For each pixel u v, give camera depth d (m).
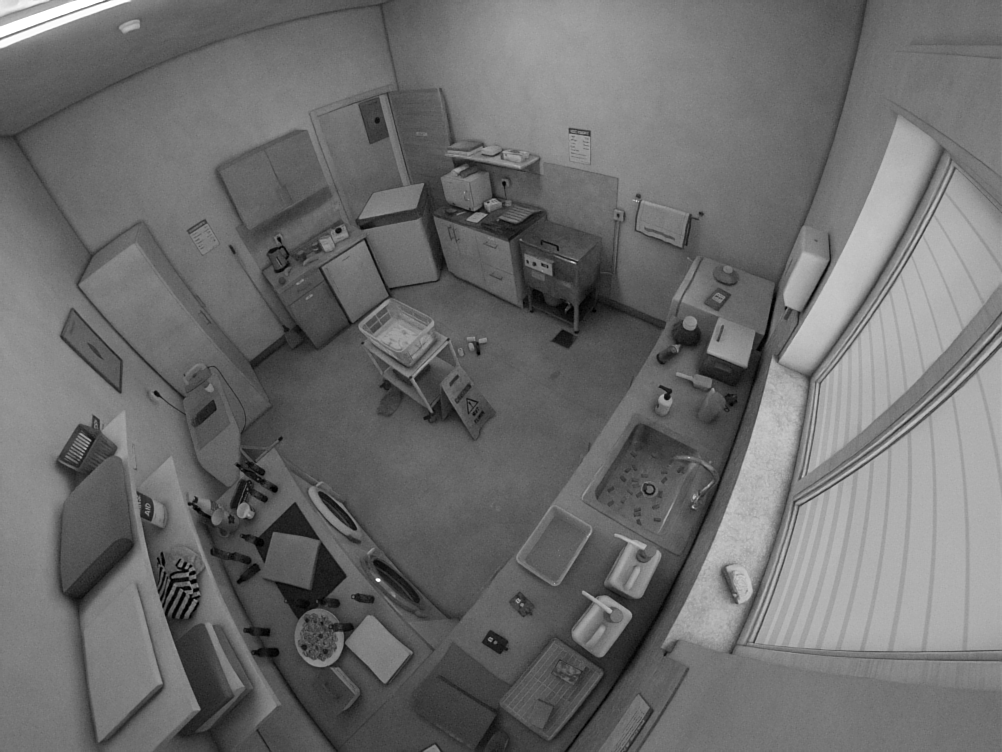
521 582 1.141
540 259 2.923
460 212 3.434
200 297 2.492
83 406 0.807
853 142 1.083
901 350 0.664
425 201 3.789
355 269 3.373
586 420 2.646
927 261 0.635
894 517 0.426
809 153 1.670
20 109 0.601
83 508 0.451
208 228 2.380
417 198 3.591
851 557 0.486
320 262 2.978
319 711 0.677
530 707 0.756
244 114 2.281
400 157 4.021
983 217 0.411
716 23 1.546
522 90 2.635
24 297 0.654
